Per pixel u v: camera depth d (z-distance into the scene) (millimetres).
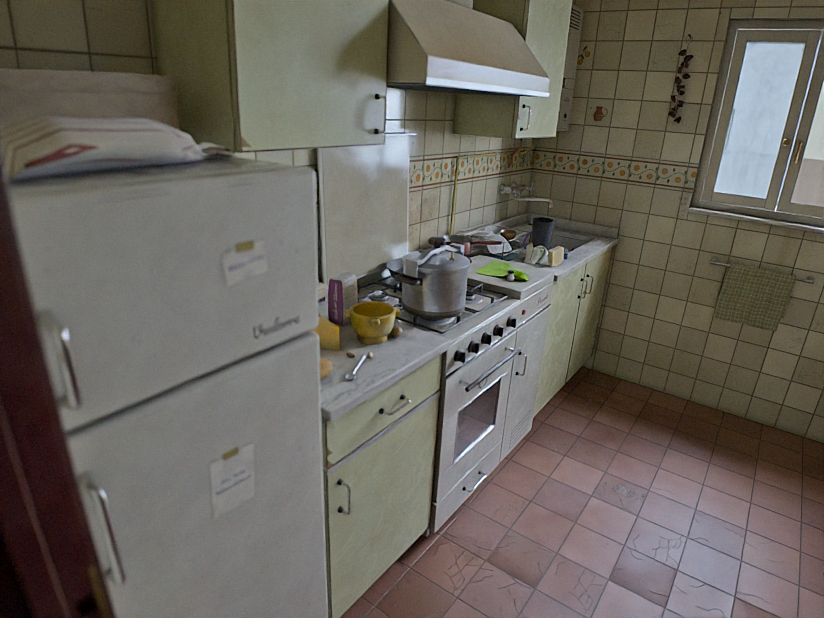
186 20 1140
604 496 2232
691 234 2773
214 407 918
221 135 1174
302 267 1008
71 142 729
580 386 3132
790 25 2296
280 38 1158
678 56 2576
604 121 2881
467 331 1720
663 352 3036
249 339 945
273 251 939
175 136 889
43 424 460
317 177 1789
